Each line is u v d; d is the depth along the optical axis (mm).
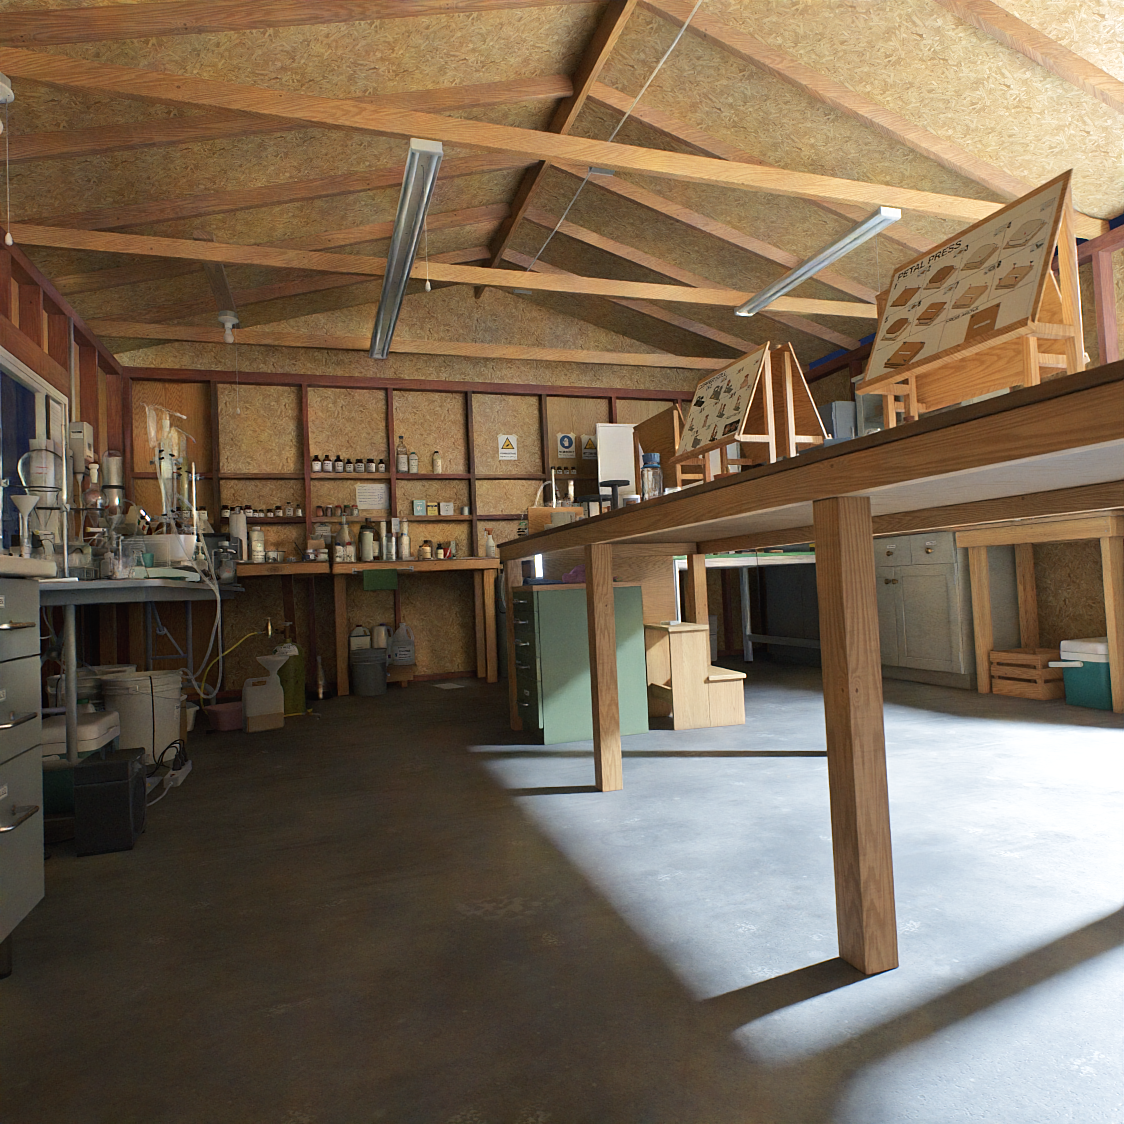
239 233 4058
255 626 5310
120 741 3061
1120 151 3335
